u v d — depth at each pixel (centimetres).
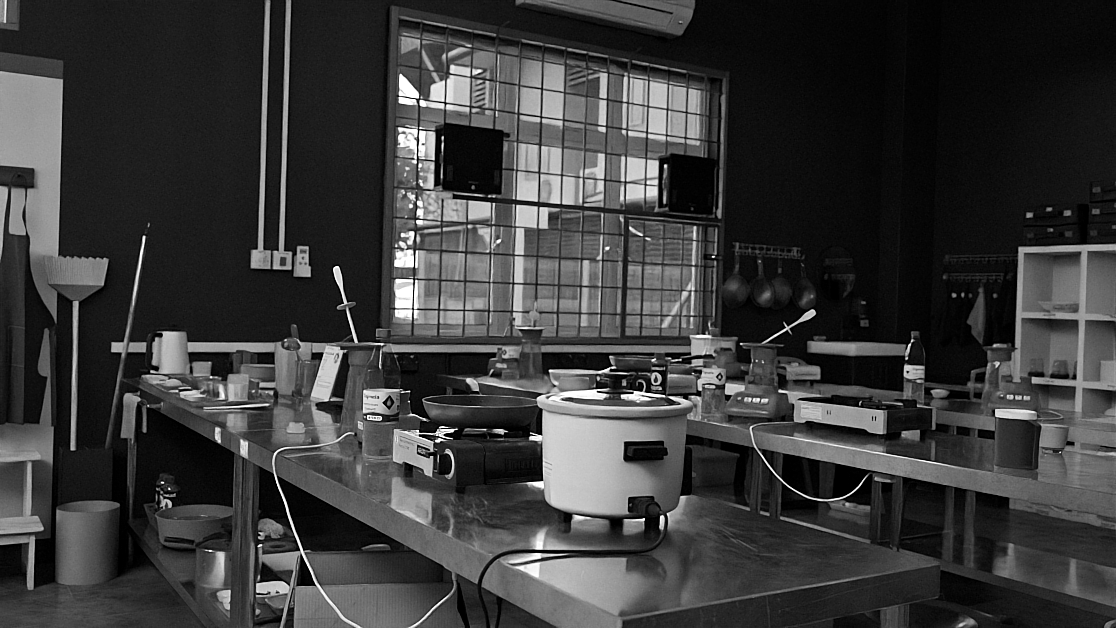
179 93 455.9
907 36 692.6
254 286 476.0
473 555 154.8
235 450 272.3
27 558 397.9
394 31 505.3
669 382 405.2
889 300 698.7
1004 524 573.2
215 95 464.3
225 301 469.0
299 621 243.3
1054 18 639.8
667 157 596.9
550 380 494.0
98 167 438.7
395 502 187.4
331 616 245.1
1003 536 541.8
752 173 642.3
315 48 488.8
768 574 144.7
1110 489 226.5
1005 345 660.0
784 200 657.8
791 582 140.8
